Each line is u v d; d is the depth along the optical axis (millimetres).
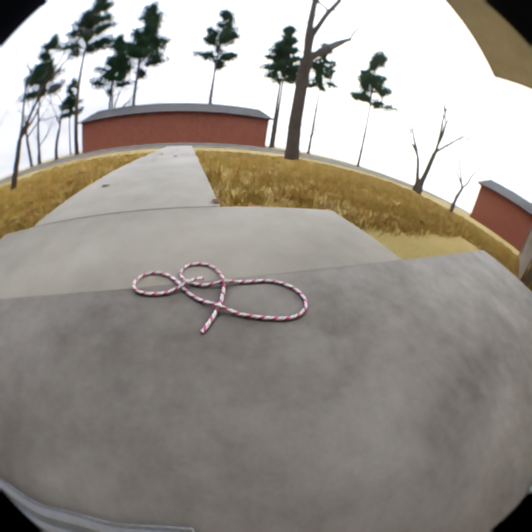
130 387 234
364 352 355
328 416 248
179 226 700
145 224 685
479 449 136
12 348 175
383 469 168
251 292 460
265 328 381
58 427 131
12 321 216
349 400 271
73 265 428
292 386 288
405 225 1451
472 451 140
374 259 706
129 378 245
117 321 325
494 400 215
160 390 245
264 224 811
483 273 856
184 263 520
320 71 16812
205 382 273
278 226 814
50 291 332
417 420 229
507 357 315
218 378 282
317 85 17953
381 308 471
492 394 230
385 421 236
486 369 296
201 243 619
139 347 295
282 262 592
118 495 97
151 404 223
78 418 160
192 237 643
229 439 208
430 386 284
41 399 147
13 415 87
